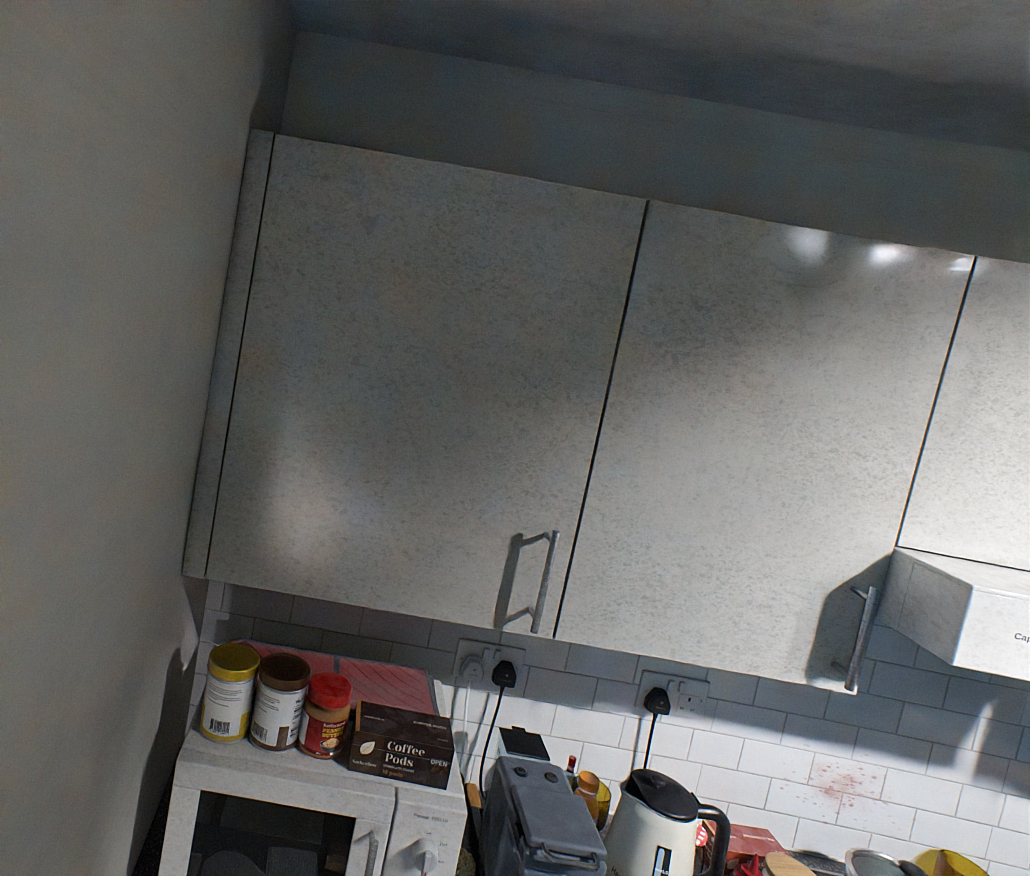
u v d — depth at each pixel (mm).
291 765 1076
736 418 1059
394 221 1043
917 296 1031
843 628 1089
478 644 1439
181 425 935
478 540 1092
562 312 1049
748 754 1457
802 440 1059
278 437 1083
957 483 1059
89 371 558
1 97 361
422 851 1026
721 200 1345
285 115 1353
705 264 1035
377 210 1042
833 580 1081
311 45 1337
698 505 1075
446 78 1336
